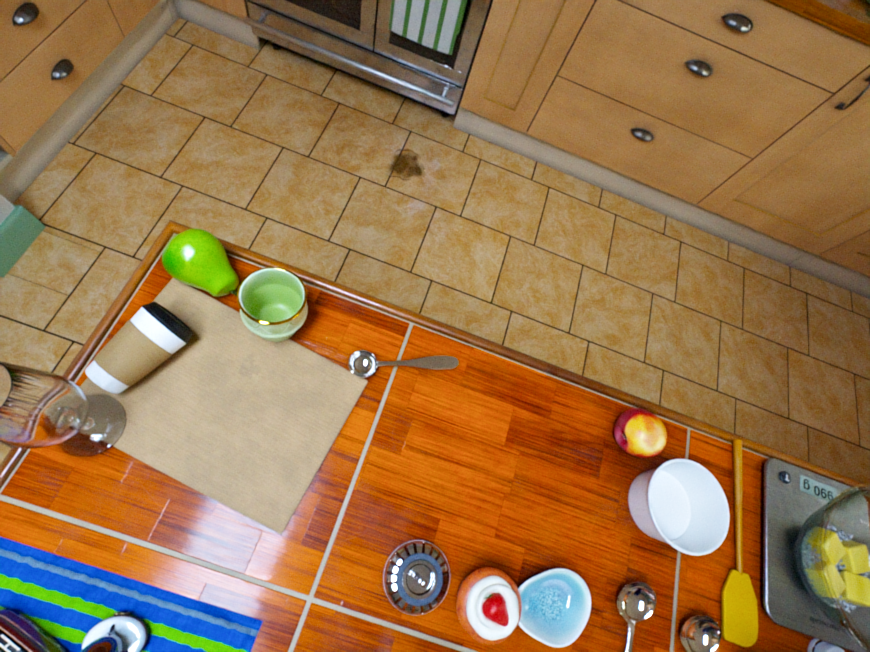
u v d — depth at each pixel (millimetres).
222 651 468
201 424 537
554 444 617
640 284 1876
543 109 1717
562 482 600
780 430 1757
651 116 1605
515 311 1714
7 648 409
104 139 1641
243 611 484
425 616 515
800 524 626
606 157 1821
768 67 1353
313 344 602
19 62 1308
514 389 634
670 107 1554
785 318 1966
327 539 524
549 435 620
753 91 1425
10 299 1389
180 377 551
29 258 1442
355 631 497
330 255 1649
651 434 581
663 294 1881
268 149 1760
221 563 495
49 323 1387
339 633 493
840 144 1494
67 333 1385
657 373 1740
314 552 516
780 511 627
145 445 518
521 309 1722
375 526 538
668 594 575
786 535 616
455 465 581
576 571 564
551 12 1411
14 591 453
